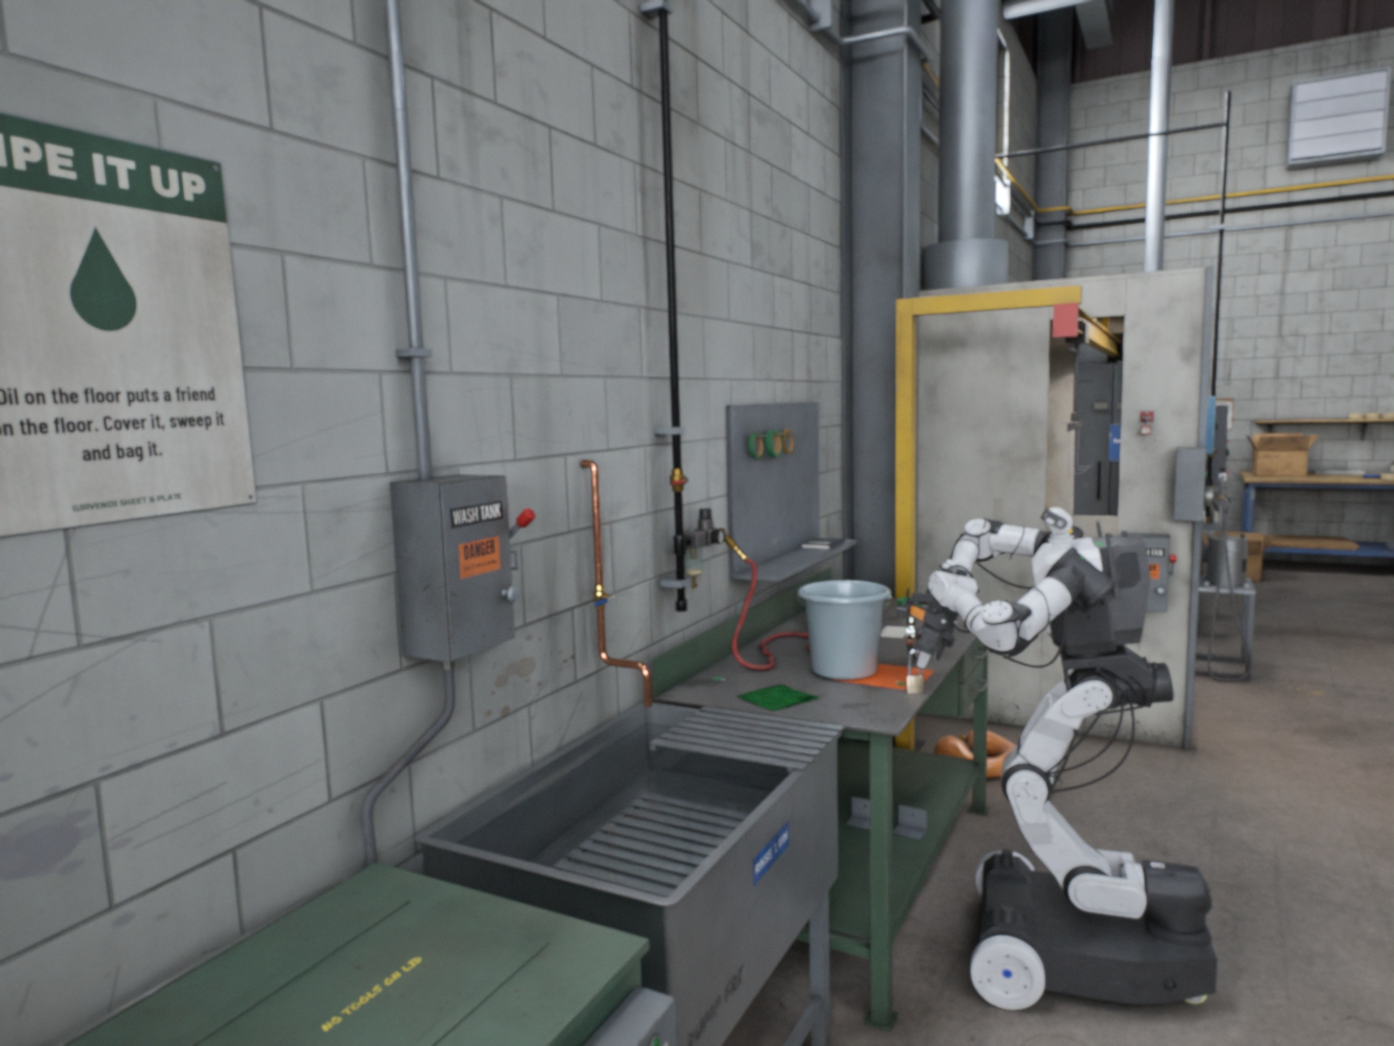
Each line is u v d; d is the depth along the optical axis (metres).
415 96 1.871
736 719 2.452
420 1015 1.263
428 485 1.799
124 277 1.367
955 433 4.821
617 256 2.562
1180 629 4.454
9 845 1.264
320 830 1.729
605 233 2.504
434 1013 1.267
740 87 3.223
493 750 2.167
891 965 2.584
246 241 1.546
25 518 1.262
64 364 1.298
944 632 2.650
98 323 1.337
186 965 1.501
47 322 1.277
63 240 1.291
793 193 3.697
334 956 1.406
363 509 1.791
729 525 3.272
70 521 1.313
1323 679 5.503
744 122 3.263
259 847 1.613
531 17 2.190
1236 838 3.595
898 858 3.068
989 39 5.100
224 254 1.508
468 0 1.998
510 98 2.133
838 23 4.089
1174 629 4.466
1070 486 5.972
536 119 2.221
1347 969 2.775
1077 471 6.723
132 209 1.374
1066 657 2.688
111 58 1.343
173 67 1.425
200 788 1.510
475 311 2.054
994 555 3.037
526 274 2.209
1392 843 3.525
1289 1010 2.600
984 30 5.078
